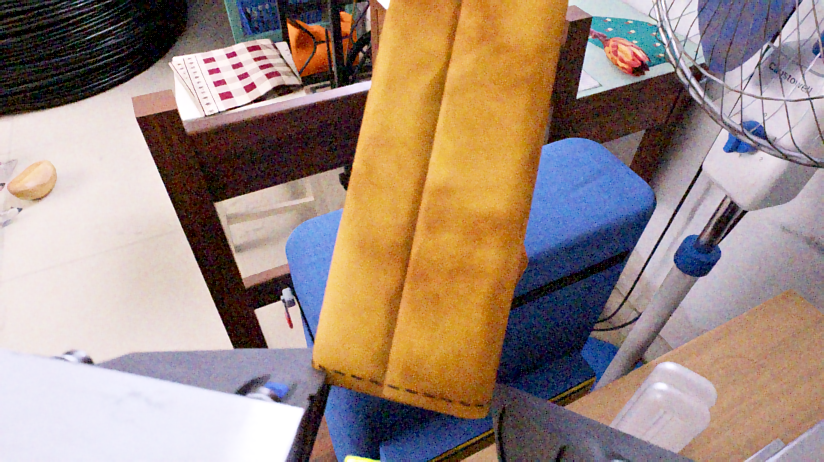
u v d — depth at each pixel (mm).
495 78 102
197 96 1153
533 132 102
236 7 1934
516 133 101
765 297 884
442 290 100
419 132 102
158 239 1456
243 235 1475
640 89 763
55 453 51
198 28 2344
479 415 100
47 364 64
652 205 379
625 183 392
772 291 868
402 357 99
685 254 702
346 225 103
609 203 375
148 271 1377
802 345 412
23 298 1307
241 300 496
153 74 2062
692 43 832
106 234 1464
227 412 63
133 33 1916
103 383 63
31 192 1499
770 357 404
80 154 1706
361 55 2212
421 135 102
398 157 102
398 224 101
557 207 368
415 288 100
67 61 1778
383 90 104
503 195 100
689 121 913
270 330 1261
